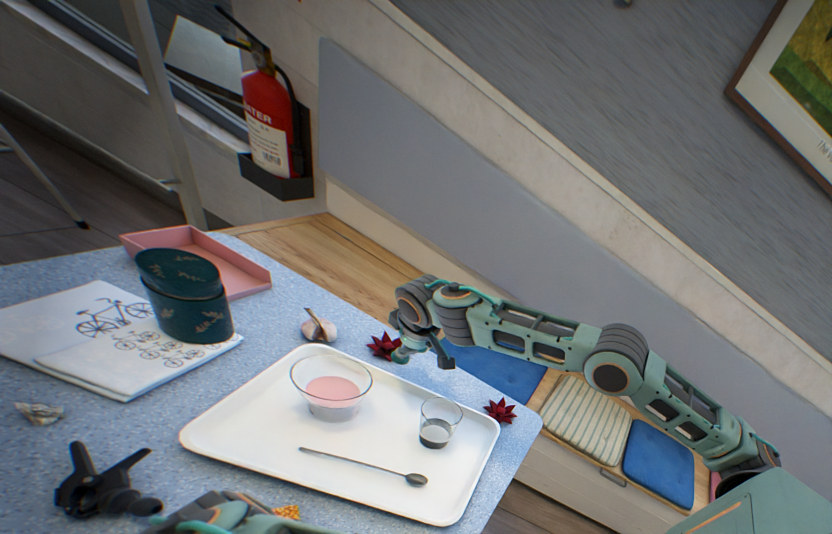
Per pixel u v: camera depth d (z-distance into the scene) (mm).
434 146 1118
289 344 654
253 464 506
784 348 1401
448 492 649
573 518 1656
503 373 1284
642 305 1338
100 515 409
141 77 1226
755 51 880
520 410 877
